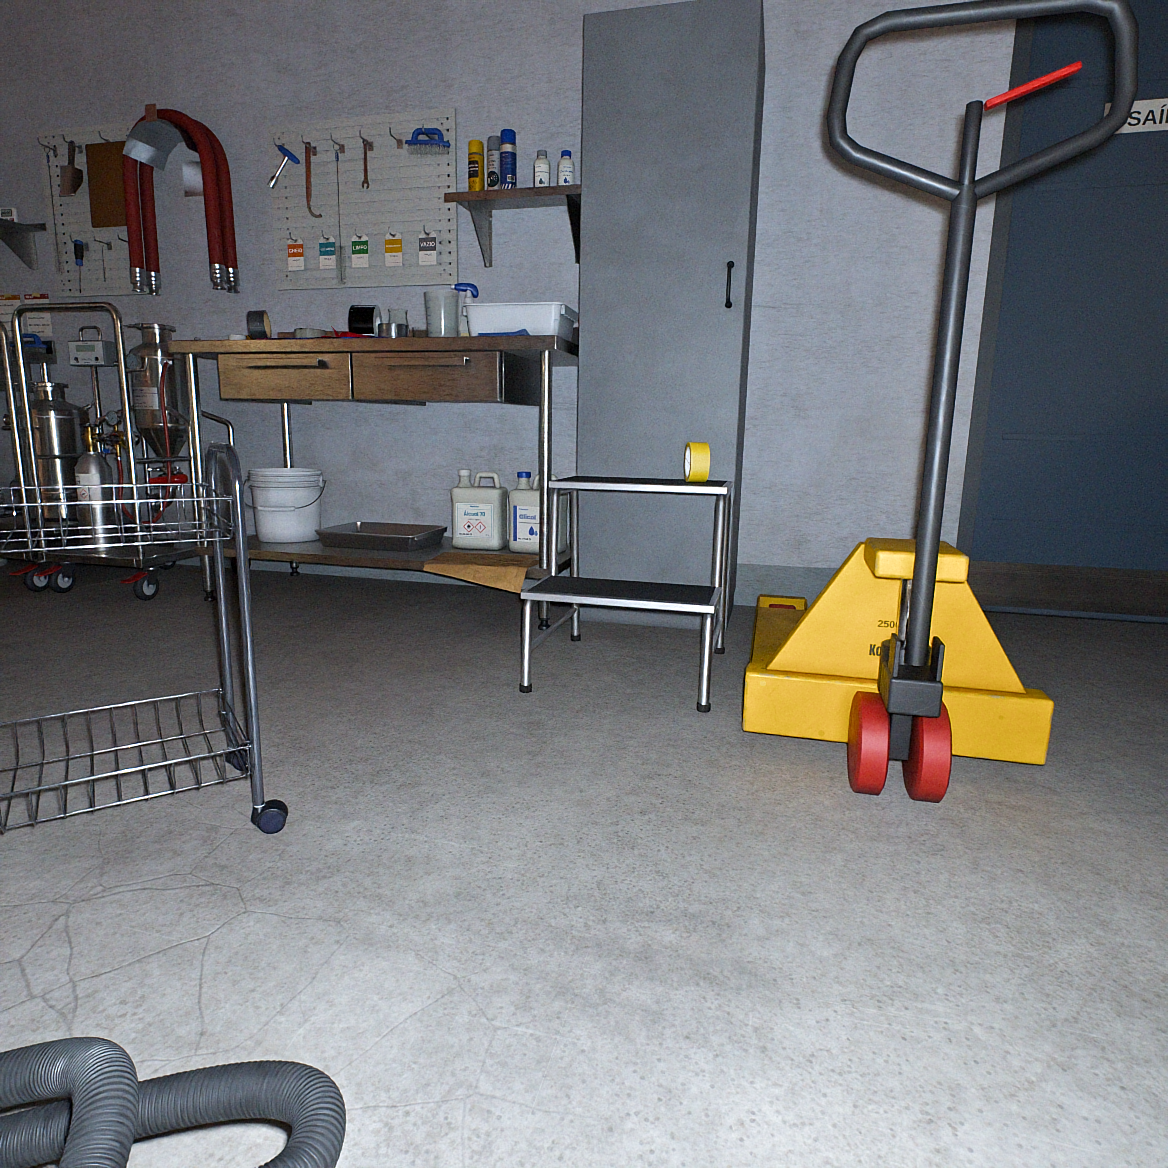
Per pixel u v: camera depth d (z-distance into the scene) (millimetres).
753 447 2663
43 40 3094
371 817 1226
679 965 898
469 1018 813
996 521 2649
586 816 1240
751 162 2095
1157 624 2590
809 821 1236
